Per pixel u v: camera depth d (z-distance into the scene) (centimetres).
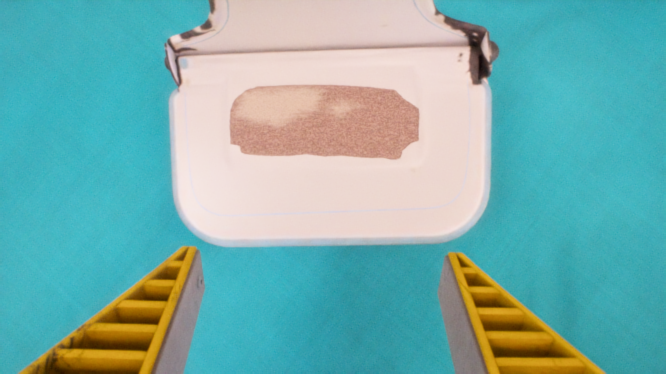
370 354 25.9
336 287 26.6
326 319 26.3
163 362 11.9
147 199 28.0
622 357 25.2
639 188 26.7
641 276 25.9
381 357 25.8
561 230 26.5
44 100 29.5
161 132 28.7
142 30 30.0
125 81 29.4
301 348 26.1
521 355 12.9
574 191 26.9
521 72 28.3
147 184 28.2
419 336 25.9
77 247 27.8
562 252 26.3
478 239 26.7
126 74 29.5
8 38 30.4
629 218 26.4
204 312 26.7
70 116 29.2
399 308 26.2
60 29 30.3
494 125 27.8
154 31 29.9
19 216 28.3
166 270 14.6
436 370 25.6
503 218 26.8
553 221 26.6
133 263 27.4
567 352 12.3
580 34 28.5
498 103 28.0
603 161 27.1
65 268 27.6
